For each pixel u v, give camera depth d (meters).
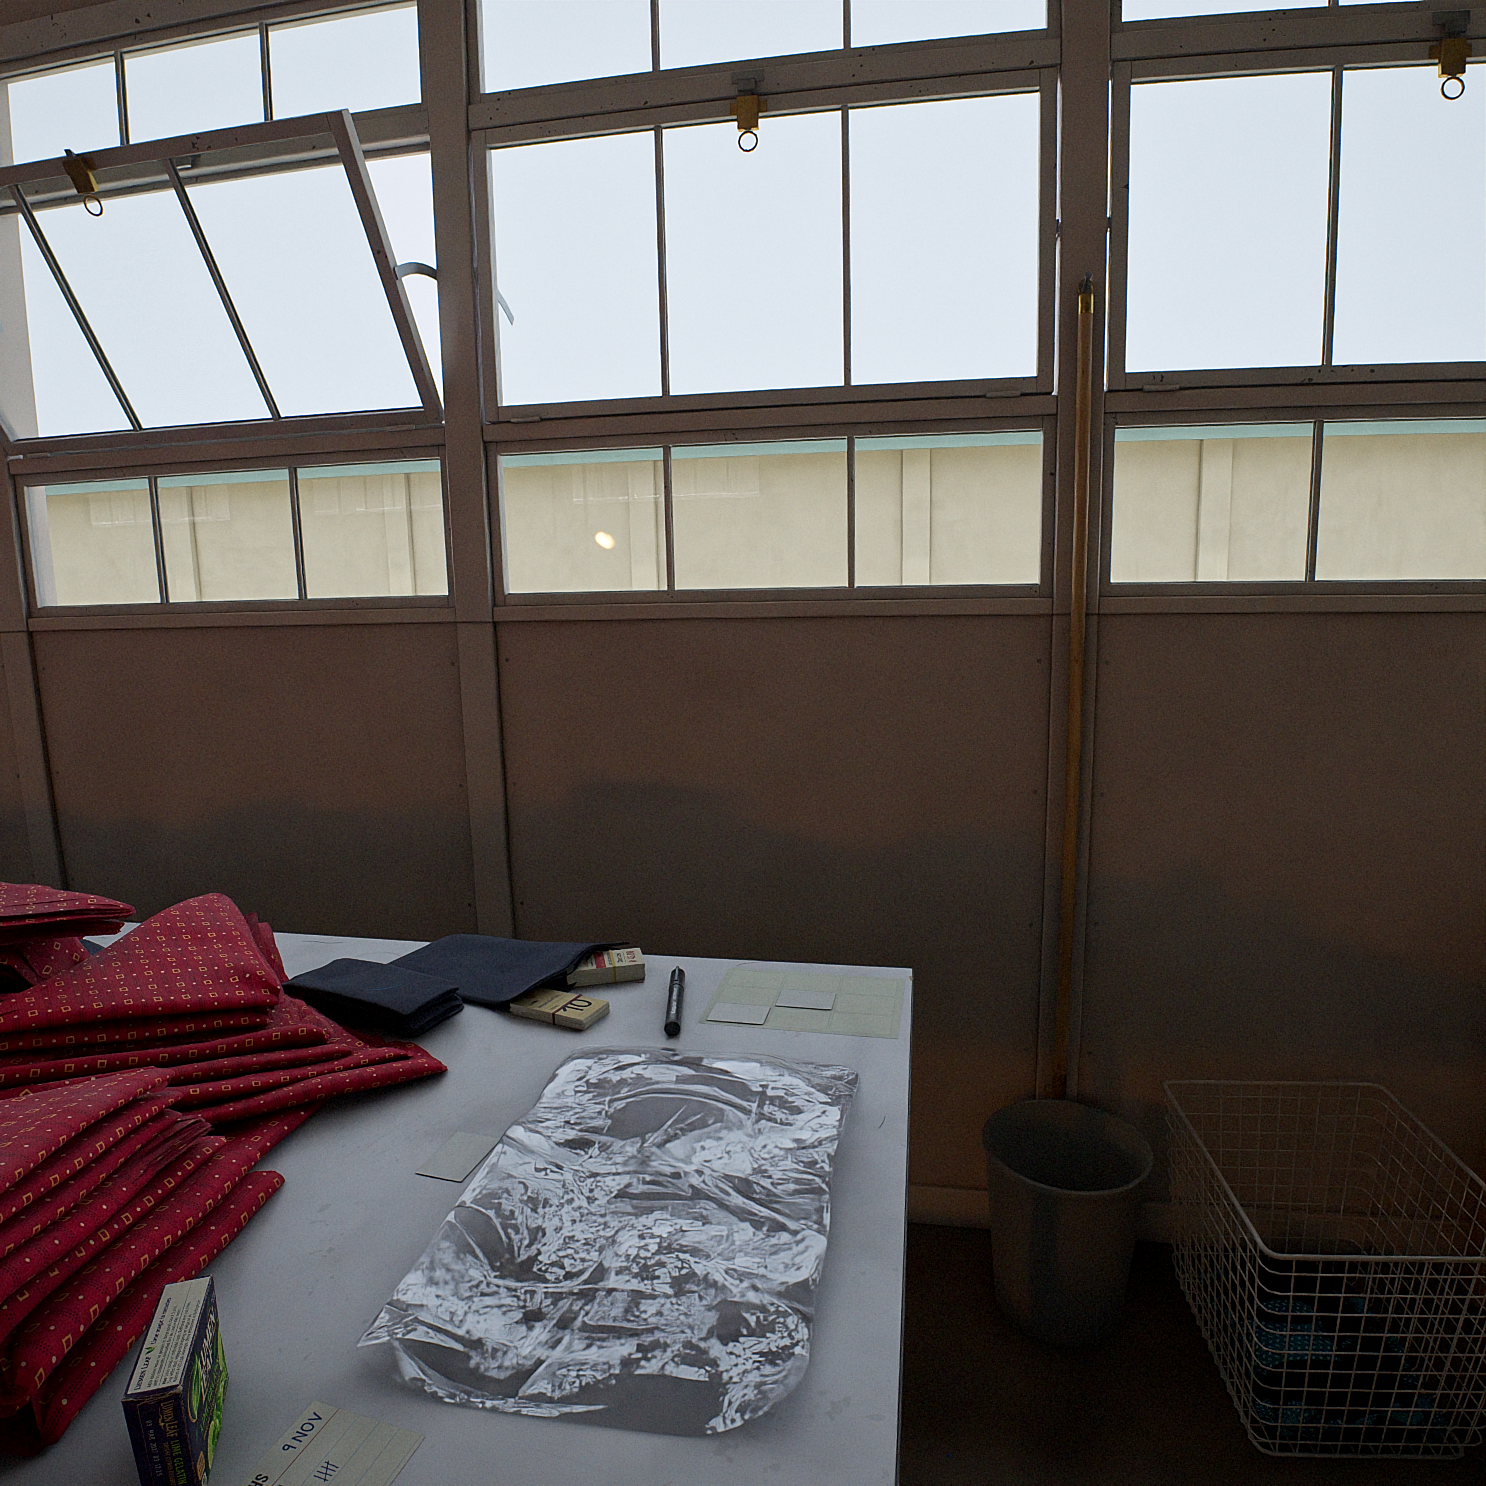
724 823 1.927
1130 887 1.802
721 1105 0.829
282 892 2.144
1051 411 1.681
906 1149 0.758
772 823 1.909
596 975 1.086
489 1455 0.486
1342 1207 1.763
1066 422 1.674
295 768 2.086
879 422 1.750
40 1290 0.494
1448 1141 1.769
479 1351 0.557
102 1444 0.487
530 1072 0.891
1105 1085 1.873
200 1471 0.457
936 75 1.625
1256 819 1.740
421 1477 0.473
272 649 2.048
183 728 2.122
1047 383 1.675
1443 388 1.561
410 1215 0.684
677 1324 0.578
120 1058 0.771
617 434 1.834
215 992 0.873
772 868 1.924
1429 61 1.490
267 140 1.570
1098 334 1.641
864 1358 0.548
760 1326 0.575
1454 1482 1.333
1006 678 1.781
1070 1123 1.825
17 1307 0.477
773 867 1.923
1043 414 1.689
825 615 1.813
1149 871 1.791
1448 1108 1.759
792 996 1.045
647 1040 0.952
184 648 2.088
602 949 1.152
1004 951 1.866
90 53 1.907
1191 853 1.771
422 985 1.004
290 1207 0.693
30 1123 0.536
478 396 1.860
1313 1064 1.792
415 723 2.015
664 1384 0.532
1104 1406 1.510
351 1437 0.496
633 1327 0.576
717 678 1.881
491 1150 0.766
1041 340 1.665
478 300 1.847
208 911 1.016
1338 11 1.506
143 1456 0.441
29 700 2.170
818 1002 1.028
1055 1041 1.831
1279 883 1.751
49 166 1.642
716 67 1.697
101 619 2.105
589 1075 0.884
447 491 1.920
